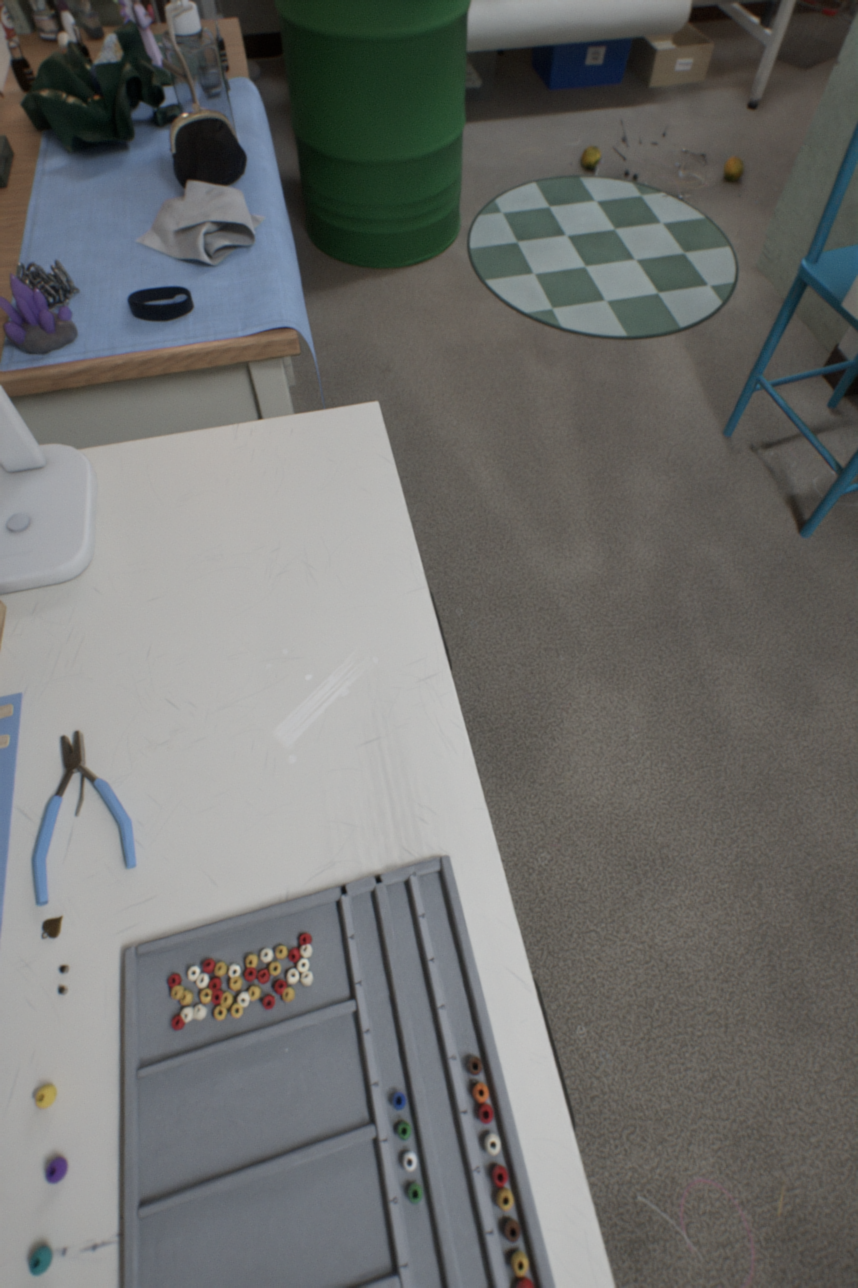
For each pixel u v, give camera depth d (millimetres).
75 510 584
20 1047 394
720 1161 980
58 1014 403
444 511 1635
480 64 3064
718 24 3377
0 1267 343
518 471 1710
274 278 800
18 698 510
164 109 1025
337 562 586
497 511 1638
